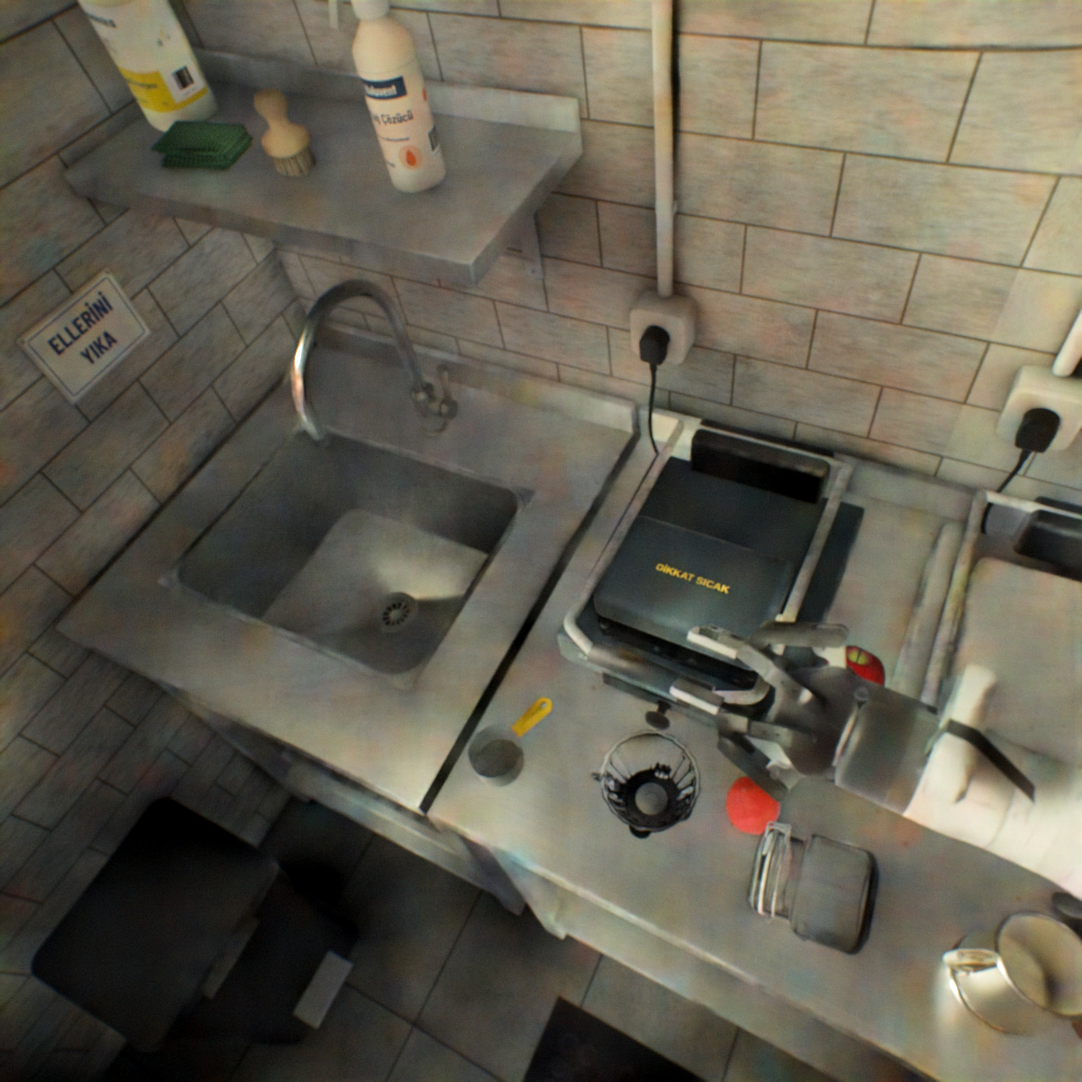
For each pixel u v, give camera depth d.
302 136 0.940
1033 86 0.726
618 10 0.831
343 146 0.997
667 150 0.906
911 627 0.984
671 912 0.898
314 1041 1.671
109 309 1.166
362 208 0.909
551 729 1.039
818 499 1.062
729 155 0.897
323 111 1.057
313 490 1.511
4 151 1.001
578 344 1.243
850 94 0.793
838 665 0.544
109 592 1.264
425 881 1.825
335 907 1.818
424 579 1.499
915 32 0.732
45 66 1.018
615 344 1.206
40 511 1.170
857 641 1.059
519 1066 1.600
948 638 0.871
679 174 0.943
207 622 1.207
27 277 1.058
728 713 0.574
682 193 0.960
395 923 1.782
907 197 0.845
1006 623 0.853
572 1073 1.575
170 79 1.017
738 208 0.942
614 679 1.021
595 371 1.273
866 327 0.989
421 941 1.754
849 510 1.057
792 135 0.849
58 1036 1.547
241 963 1.350
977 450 1.059
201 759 1.646
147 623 1.220
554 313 1.215
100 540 1.274
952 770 0.456
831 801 0.946
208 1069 1.669
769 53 0.797
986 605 0.868
